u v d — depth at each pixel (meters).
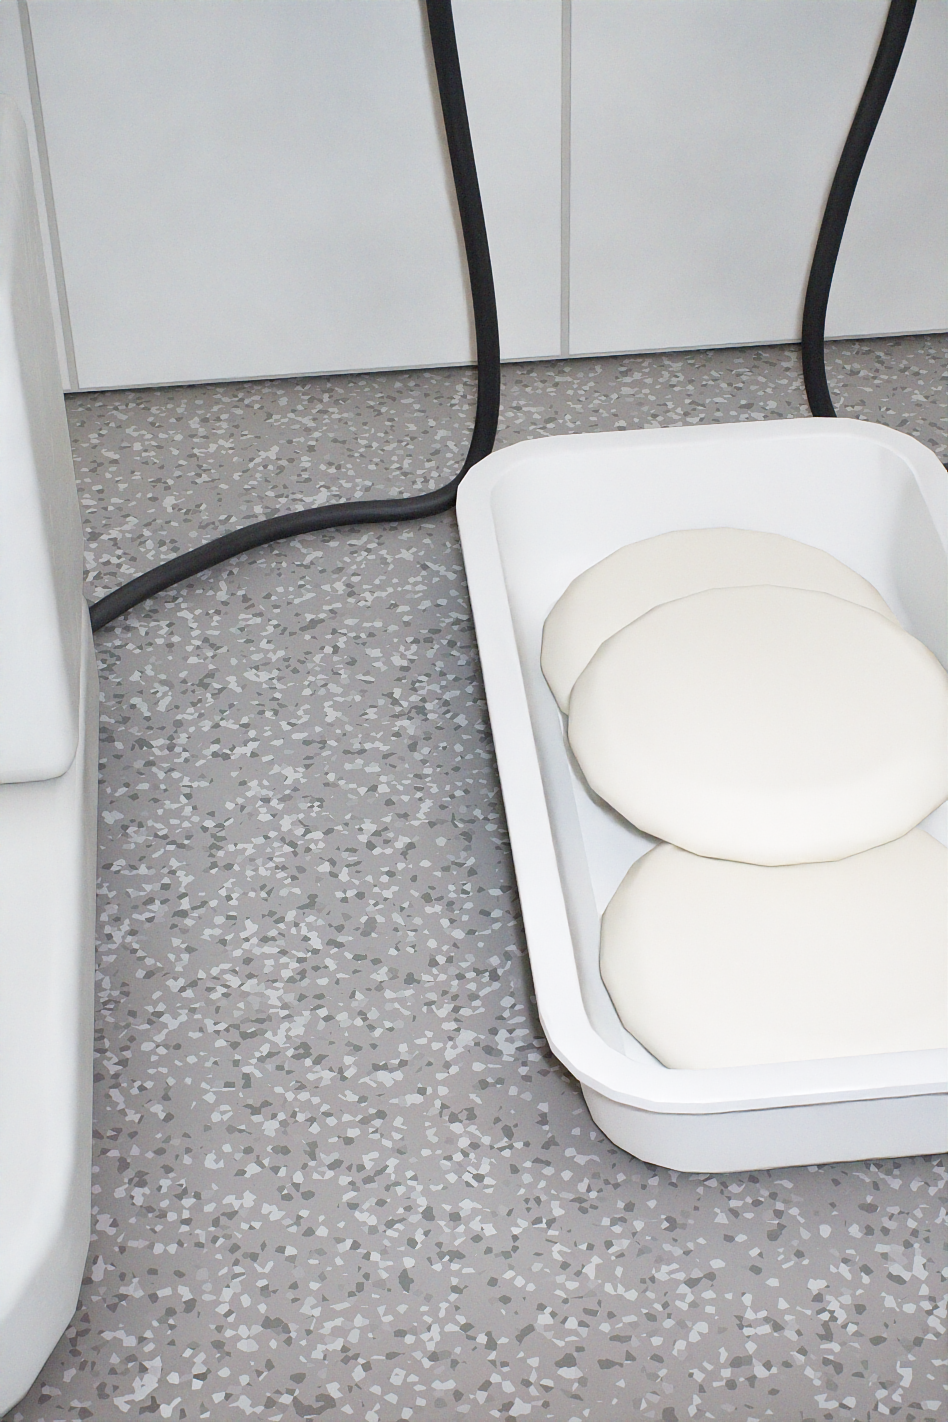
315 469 0.758
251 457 0.763
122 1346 0.518
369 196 0.757
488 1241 0.537
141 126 0.735
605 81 0.741
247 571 0.719
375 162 0.750
